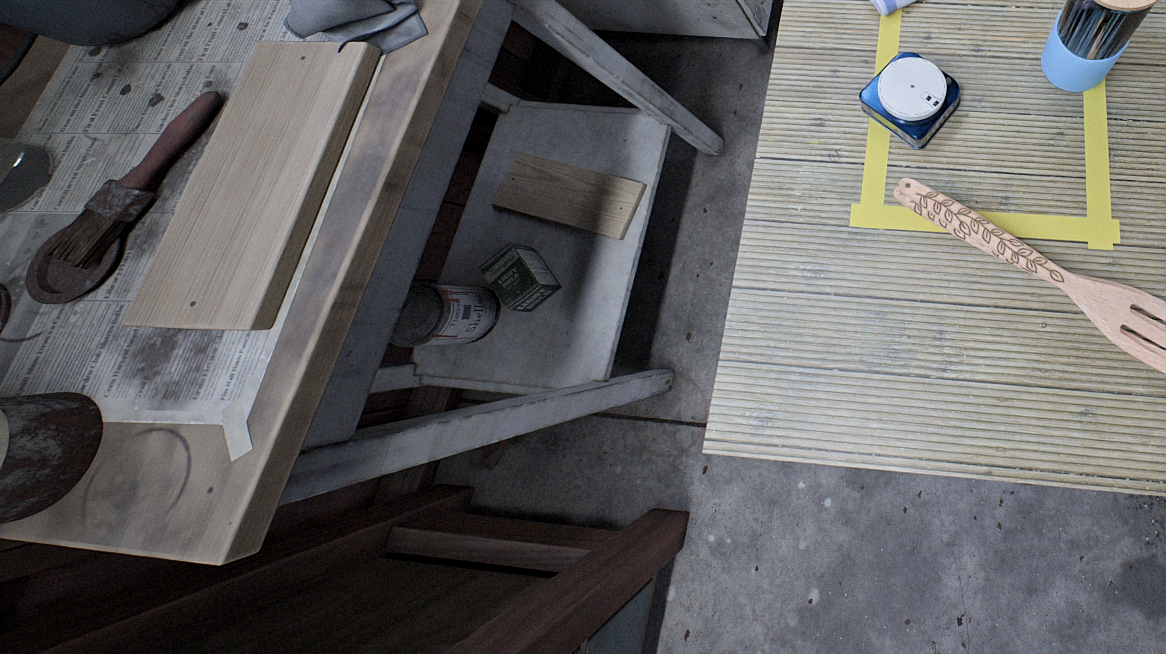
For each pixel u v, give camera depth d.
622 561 0.885
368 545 0.925
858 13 0.609
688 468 1.138
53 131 0.551
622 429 1.167
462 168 1.259
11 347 0.480
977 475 0.455
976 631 1.030
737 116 1.402
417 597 0.828
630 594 0.899
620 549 0.925
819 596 1.057
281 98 0.532
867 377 0.484
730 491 1.121
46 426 0.428
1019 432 0.465
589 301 1.026
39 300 0.486
